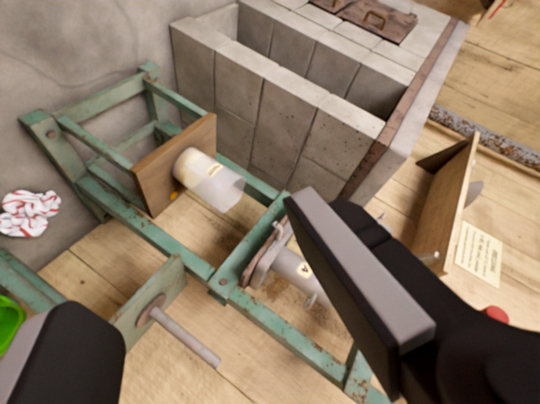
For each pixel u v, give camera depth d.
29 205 0.836
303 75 1.177
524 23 1.568
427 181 1.674
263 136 1.018
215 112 1.078
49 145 0.750
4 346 0.678
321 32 1.089
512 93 1.780
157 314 0.735
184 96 1.119
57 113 0.725
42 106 0.728
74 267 1.036
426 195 1.604
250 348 0.994
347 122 0.791
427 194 1.610
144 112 1.035
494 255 1.440
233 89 0.944
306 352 0.730
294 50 1.125
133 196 0.863
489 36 1.665
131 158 1.113
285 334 0.745
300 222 0.051
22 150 0.748
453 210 1.171
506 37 1.634
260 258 0.779
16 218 0.832
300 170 1.033
